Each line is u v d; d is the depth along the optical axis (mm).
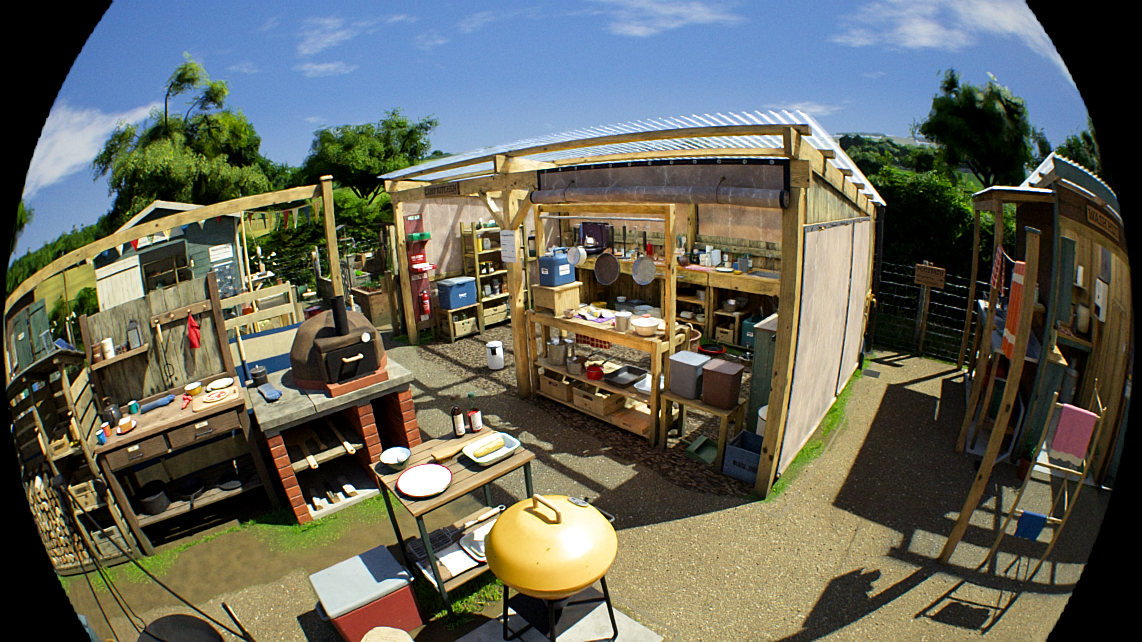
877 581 1774
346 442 2736
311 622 1740
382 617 1669
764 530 2373
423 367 5190
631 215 6606
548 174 3324
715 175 2382
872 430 3221
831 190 2615
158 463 2344
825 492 2603
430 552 1711
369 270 10226
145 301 2087
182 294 2307
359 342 2683
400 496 1707
